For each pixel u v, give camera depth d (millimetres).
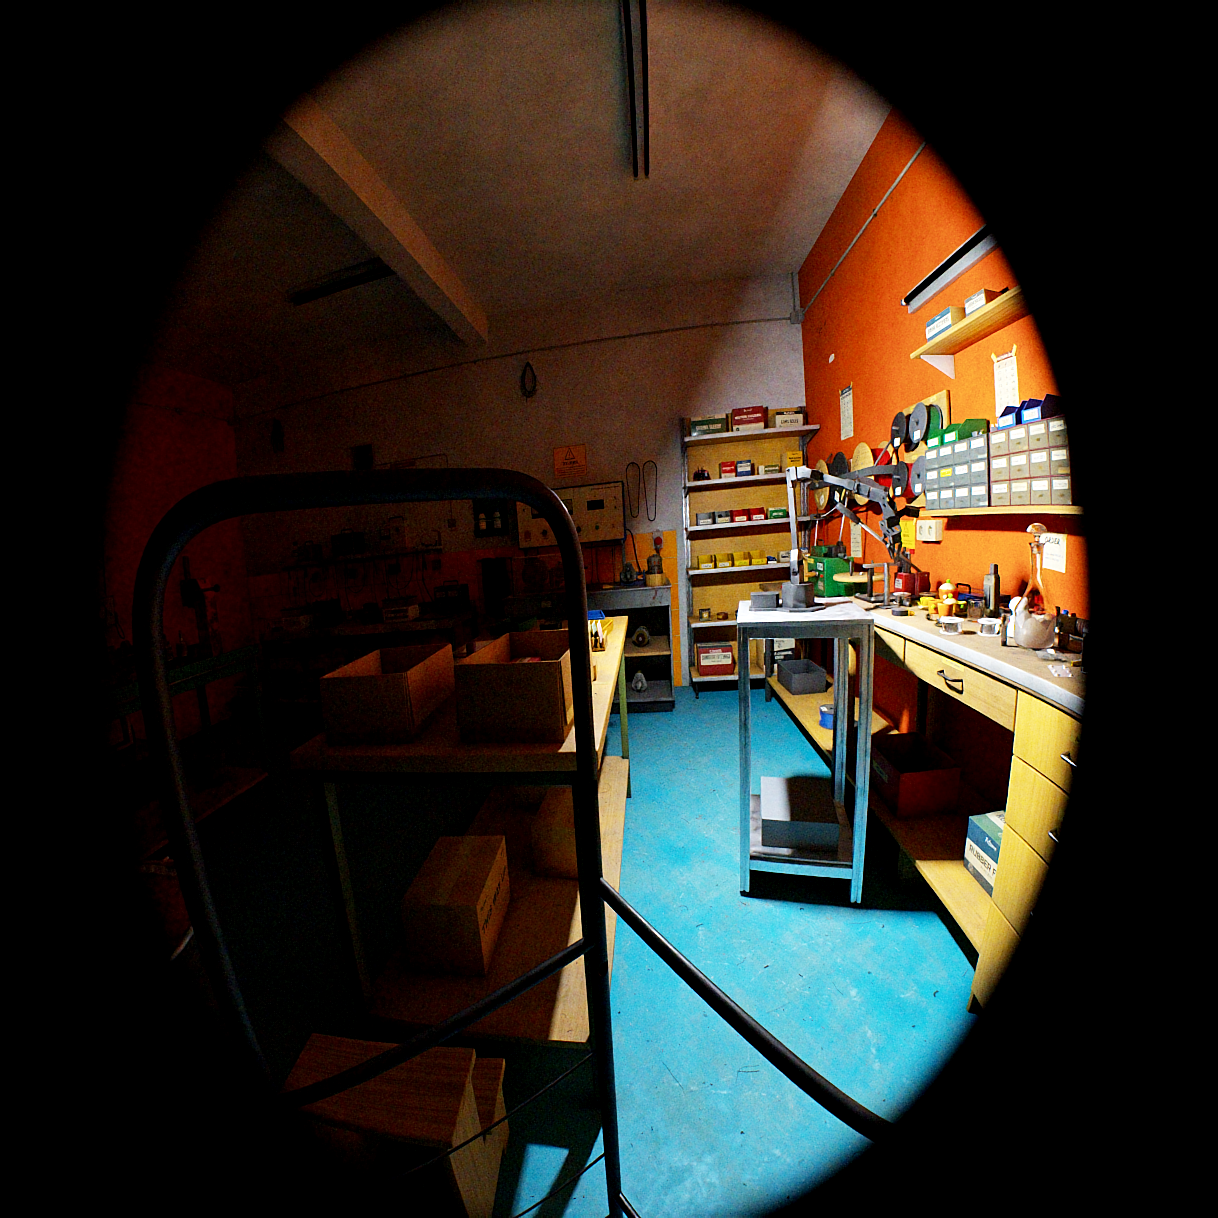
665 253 3440
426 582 4547
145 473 3553
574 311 4062
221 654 2307
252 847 2269
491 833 1968
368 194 2220
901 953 1367
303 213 2438
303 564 4417
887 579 1790
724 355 3933
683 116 2153
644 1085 1126
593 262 3496
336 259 2965
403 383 4353
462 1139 730
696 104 2074
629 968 1503
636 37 1652
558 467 4241
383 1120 674
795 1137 931
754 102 2043
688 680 4310
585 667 609
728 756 2901
